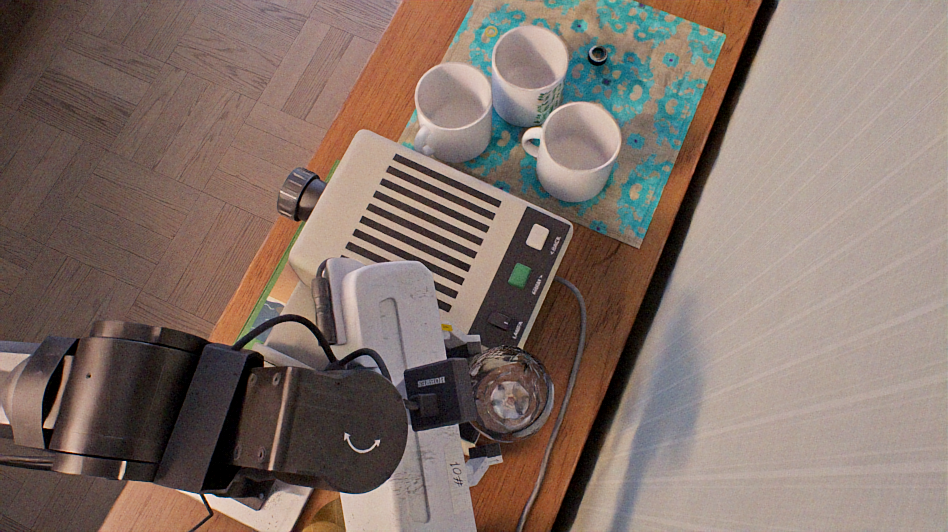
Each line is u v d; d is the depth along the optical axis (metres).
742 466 0.323
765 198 0.514
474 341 0.526
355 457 0.335
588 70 0.902
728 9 0.927
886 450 0.209
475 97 0.862
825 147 0.414
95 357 0.323
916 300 0.229
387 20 1.847
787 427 0.290
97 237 1.681
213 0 1.872
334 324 0.450
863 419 0.230
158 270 1.654
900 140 0.302
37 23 1.859
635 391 0.732
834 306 0.296
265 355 0.718
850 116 0.391
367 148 0.725
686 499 0.388
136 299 1.634
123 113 1.777
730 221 0.612
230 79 1.802
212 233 1.680
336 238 0.698
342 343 0.448
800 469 0.261
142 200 1.707
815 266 0.342
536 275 0.700
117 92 1.795
